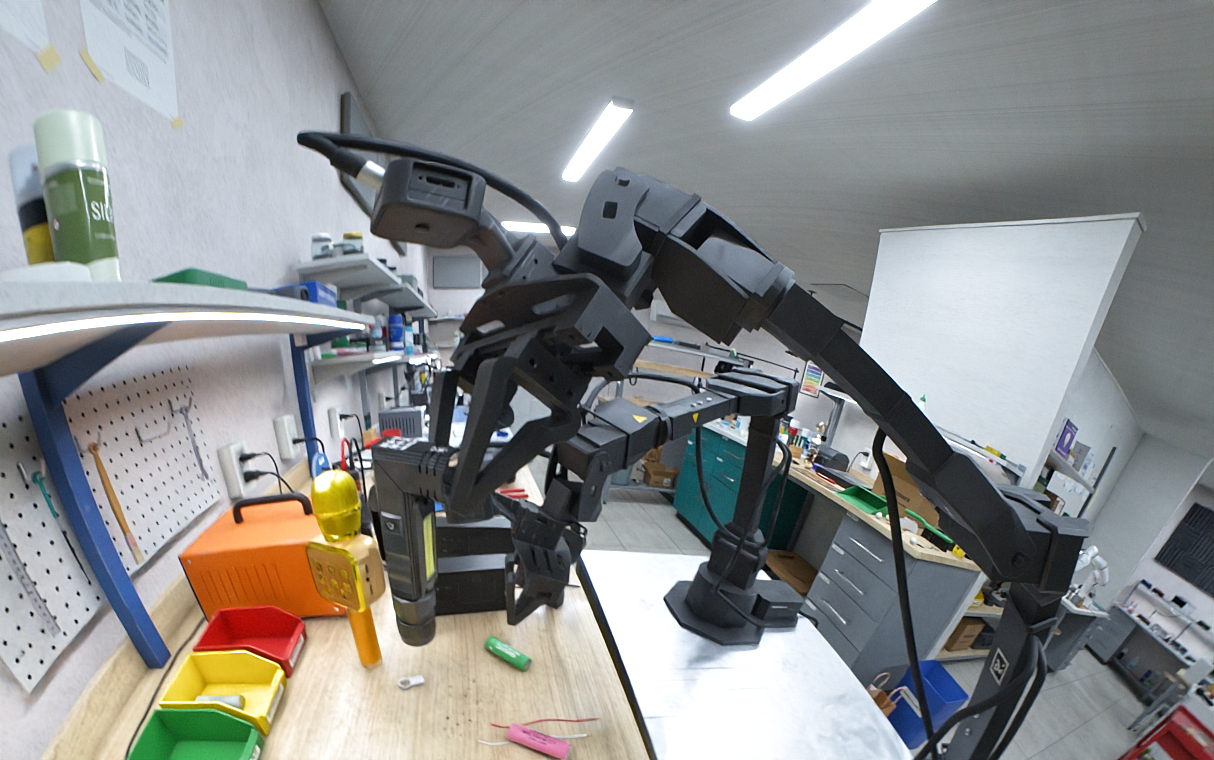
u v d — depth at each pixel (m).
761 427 0.479
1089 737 1.372
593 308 0.123
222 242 0.485
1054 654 1.876
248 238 0.562
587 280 0.118
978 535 0.131
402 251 2.135
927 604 1.273
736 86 0.575
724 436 2.402
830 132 0.630
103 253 0.144
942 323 0.969
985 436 0.976
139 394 0.405
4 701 0.251
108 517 0.395
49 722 0.316
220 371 0.626
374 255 1.592
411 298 1.614
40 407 0.221
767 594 0.708
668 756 0.496
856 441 1.785
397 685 0.482
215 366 0.605
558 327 0.134
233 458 0.689
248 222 0.537
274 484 0.901
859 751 0.493
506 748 0.420
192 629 0.552
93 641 0.400
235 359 0.670
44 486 0.277
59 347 0.175
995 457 0.841
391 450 0.191
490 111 1.012
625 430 0.340
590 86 0.769
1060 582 0.109
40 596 0.277
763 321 0.157
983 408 0.939
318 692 0.467
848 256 1.821
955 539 0.176
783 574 2.174
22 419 0.221
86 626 0.386
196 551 0.468
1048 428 0.665
